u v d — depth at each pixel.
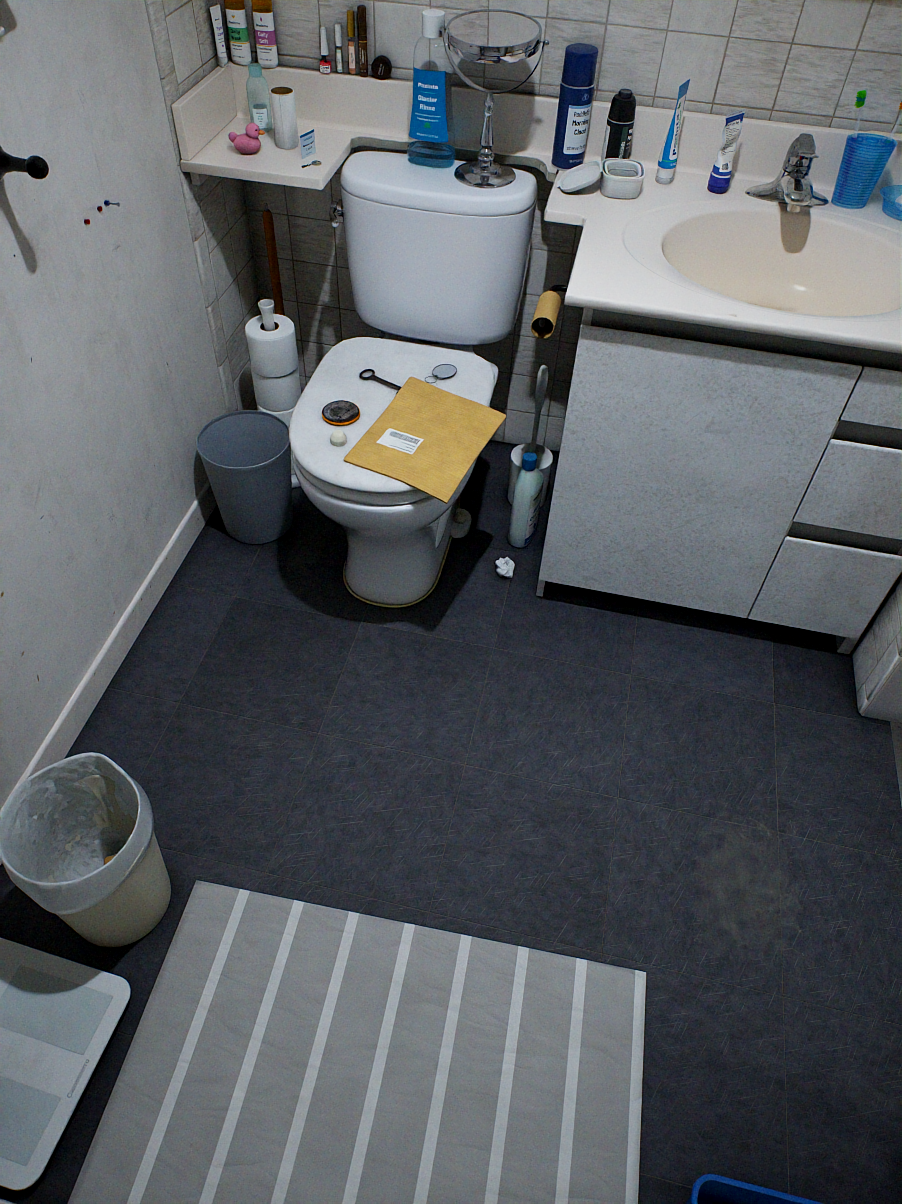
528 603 1.983
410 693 1.807
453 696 1.806
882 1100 1.330
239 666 1.840
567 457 1.657
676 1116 1.308
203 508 2.095
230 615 1.933
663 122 1.670
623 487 1.680
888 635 1.720
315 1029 1.370
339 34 1.688
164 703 1.773
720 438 1.548
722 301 1.392
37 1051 1.314
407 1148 1.267
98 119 1.421
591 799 1.657
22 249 1.301
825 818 1.645
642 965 1.454
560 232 1.896
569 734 1.752
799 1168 1.268
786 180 1.557
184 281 1.808
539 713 1.784
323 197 1.959
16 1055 1.309
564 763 1.707
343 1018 1.382
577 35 1.613
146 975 1.420
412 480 1.551
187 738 1.720
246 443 2.065
